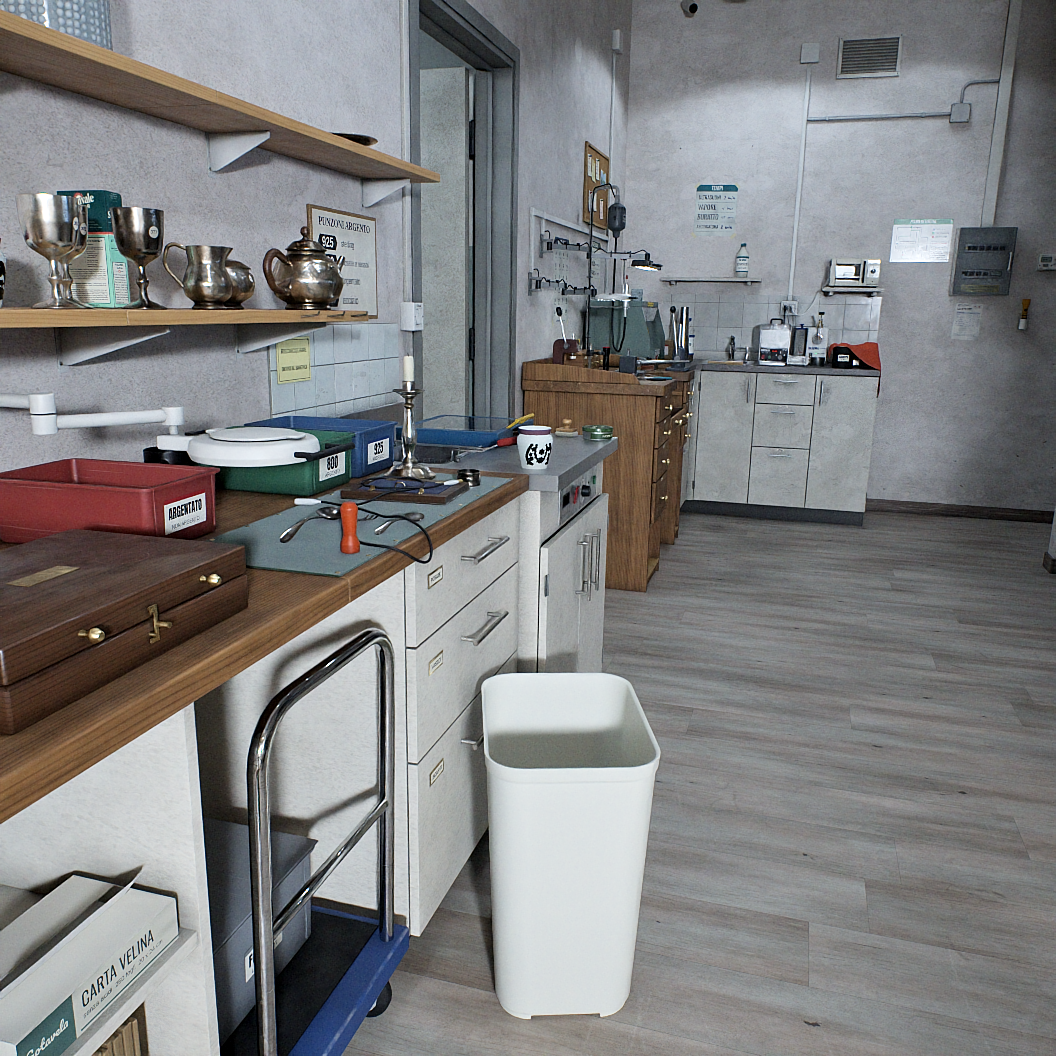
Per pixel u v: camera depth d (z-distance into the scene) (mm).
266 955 1135
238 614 1062
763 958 1747
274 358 2094
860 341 5533
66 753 749
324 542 1377
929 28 5079
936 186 5240
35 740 750
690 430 5414
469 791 1839
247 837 1509
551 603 2091
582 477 2360
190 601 978
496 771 1452
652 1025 1579
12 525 1338
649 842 2120
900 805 2299
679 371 4629
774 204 5508
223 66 1842
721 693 2953
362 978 1445
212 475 1412
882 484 5688
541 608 2056
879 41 5149
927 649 3372
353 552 1313
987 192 5140
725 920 1854
